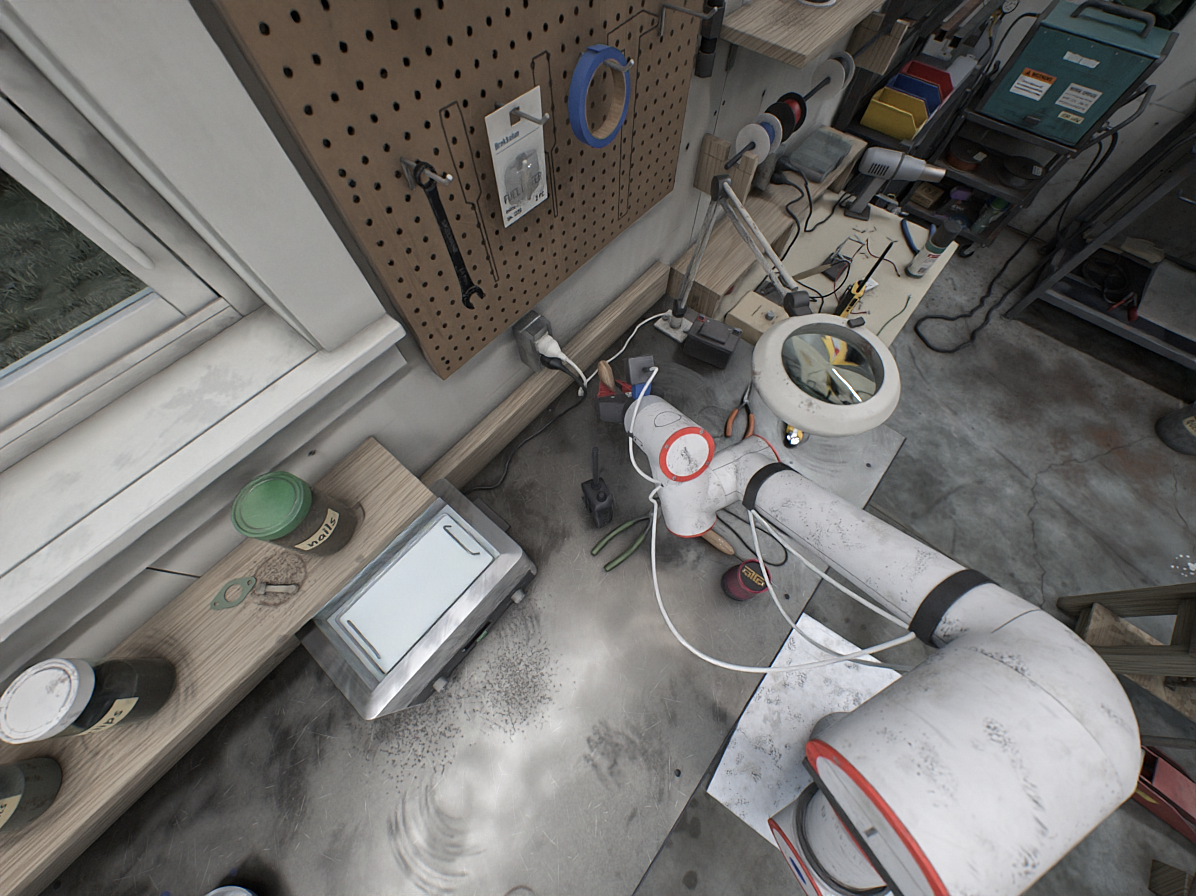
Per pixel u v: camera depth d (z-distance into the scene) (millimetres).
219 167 335
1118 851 1352
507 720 731
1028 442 1971
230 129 327
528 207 564
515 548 667
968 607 366
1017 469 1913
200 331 500
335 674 591
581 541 863
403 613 663
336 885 640
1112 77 1731
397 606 667
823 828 448
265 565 576
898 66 1626
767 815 720
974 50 1956
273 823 670
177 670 522
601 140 564
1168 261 2139
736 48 800
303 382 488
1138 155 2091
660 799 686
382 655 638
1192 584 1295
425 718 731
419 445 773
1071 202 2349
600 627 794
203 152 323
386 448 709
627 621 799
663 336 1088
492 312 674
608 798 686
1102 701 280
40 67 307
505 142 473
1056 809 254
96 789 472
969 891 239
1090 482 1888
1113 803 265
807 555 853
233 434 459
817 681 806
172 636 538
